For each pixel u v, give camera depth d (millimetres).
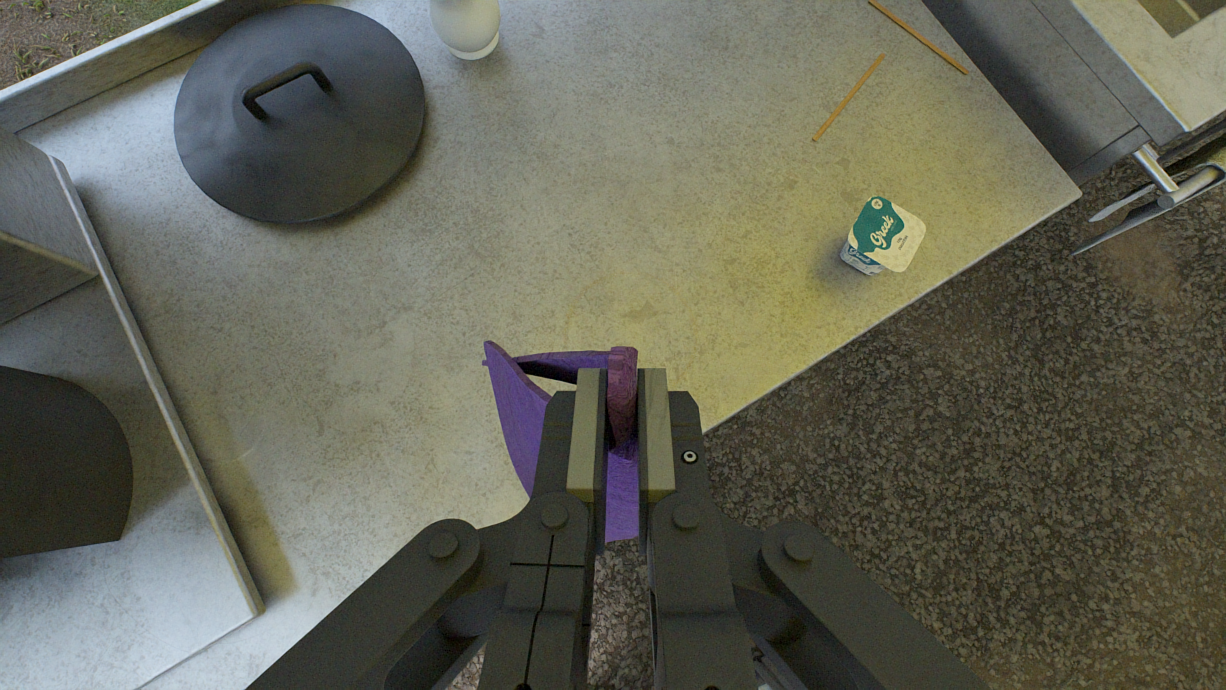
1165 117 547
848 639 86
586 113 638
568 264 599
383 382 568
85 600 492
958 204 624
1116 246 1460
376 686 87
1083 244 807
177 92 633
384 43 625
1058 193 629
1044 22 601
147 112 627
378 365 572
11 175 509
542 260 600
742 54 659
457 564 97
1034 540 1300
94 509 472
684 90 647
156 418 526
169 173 612
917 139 640
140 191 607
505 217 609
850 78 655
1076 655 1249
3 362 535
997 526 1305
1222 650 1258
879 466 1329
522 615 86
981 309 1417
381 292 588
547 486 115
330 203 584
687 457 120
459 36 606
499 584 99
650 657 1230
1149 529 1311
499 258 599
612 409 131
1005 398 1370
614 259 601
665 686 78
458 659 104
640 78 649
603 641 1235
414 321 582
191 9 610
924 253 611
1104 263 1451
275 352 572
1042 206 625
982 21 658
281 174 582
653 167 626
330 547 534
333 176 586
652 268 600
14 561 498
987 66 680
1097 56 571
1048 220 1473
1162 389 1383
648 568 112
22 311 539
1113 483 1332
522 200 614
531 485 345
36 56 1516
